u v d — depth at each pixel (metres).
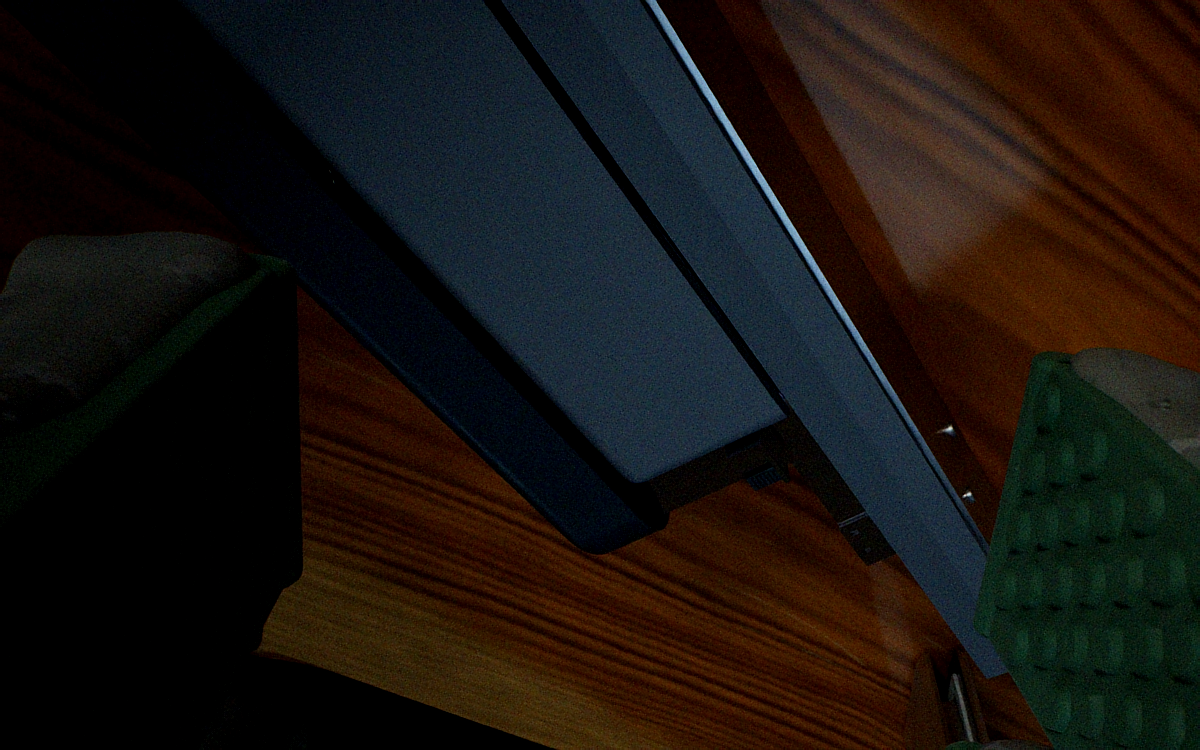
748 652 0.545
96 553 0.050
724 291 0.324
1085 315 0.427
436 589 0.484
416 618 0.495
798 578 0.511
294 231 0.288
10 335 0.058
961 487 0.409
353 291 0.303
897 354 0.387
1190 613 0.067
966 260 0.402
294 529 0.085
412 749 0.681
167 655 0.062
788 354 0.341
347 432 0.418
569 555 0.480
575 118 0.286
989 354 0.434
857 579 0.518
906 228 0.389
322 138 0.277
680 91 0.276
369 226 0.339
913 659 0.568
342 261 0.296
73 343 0.058
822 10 0.332
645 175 0.295
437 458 0.433
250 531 0.075
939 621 0.549
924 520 0.398
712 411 0.355
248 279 0.074
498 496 0.451
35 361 0.055
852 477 0.384
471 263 0.306
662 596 0.507
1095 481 0.079
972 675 0.585
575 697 0.552
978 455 0.472
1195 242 0.410
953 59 0.348
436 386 0.328
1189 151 0.383
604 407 0.348
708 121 0.283
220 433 0.068
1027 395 0.089
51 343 0.057
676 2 0.281
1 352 0.055
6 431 0.050
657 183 0.296
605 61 0.269
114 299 0.064
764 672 0.558
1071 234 0.400
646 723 0.575
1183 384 0.081
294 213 0.285
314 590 0.474
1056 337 0.432
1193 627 0.066
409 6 0.258
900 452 0.373
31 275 0.068
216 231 0.355
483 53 0.267
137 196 0.344
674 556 0.490
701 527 0.479
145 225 0.351
